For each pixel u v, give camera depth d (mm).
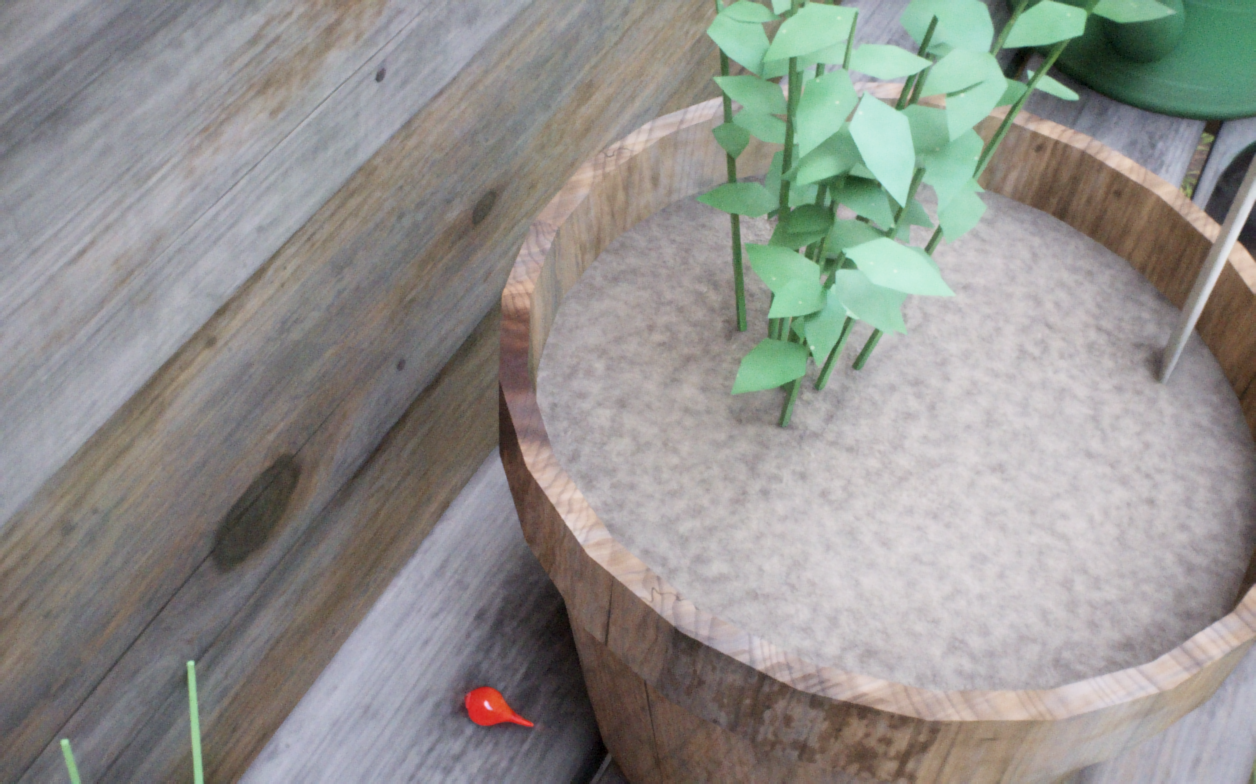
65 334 434
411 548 760
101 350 452
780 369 425
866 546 465
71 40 390
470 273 685
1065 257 557
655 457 483
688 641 409
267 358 555
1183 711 437
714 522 467
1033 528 473
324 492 635
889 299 366
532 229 504
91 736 538
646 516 469
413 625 634
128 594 527
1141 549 471
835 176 407
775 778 471
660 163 546
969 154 389
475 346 740
